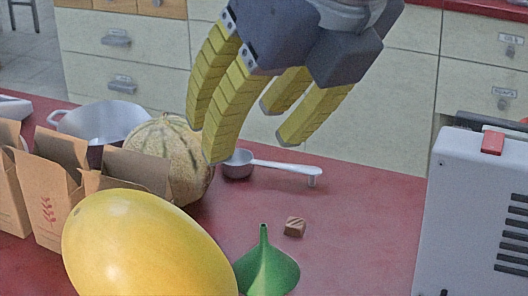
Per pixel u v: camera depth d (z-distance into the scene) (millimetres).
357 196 963
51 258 856
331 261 839
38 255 861
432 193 655
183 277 617
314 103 453
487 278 674
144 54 2449
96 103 1132
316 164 1044
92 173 737
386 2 366
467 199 640
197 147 896
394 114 2108
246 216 931
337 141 2258
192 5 2246
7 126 858
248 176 1020
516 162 601
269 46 354
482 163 613
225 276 666
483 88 1923
